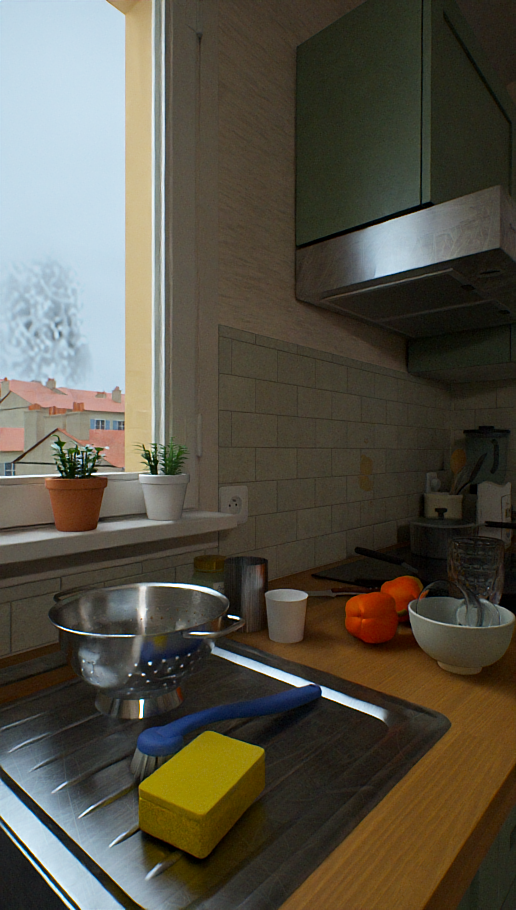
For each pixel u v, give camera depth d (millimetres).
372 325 1475
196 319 998
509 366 1541
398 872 355
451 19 1069
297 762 482
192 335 975
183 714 575
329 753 502
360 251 1099
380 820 405
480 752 497
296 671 674
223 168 1049
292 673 668
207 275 1013
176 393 947
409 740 513
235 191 1076
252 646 766
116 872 359
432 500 1631
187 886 348
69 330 805
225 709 514
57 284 790
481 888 500
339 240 1134
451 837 387
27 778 462
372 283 1107
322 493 1316
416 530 1412
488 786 447
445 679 657
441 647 650
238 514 1066
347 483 1406
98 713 573
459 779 456
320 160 1167
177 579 960
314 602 991
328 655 733
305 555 1263
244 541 1097
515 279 1079
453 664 655
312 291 1184
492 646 634
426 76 1001
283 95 1193
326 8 1321
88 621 659
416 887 343
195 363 997
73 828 401
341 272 1131
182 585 709
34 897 357
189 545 983
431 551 1375
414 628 688
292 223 1222
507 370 1616
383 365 1566
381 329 1522
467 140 1166
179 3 945
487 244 926
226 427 1054
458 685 640
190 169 968
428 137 999
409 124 1024
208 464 1019
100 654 521
